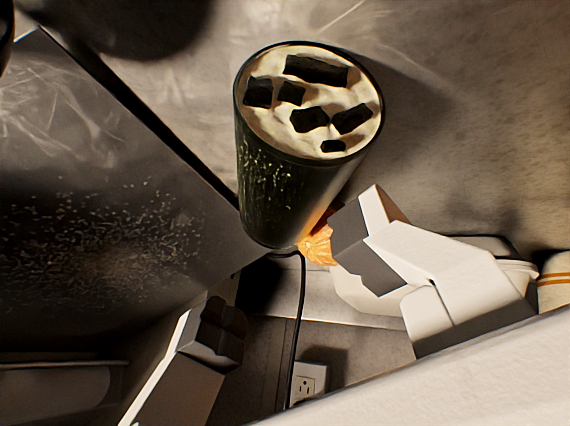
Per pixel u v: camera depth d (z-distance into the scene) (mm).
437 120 193
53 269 292
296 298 614
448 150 219
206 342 86
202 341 85
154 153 244
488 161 224
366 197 69
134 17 155
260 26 150
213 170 292
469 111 183
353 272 66
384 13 137
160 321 476
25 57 163
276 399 569
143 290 393
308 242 296
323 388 508
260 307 628
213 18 149
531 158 215
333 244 66
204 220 339
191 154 270
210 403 89
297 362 537
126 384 448
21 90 173
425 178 256
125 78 195
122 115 209
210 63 175
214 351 87
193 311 96
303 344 597
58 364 363
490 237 341
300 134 133
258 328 638
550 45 141
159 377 82
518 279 311
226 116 216
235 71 178
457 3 129
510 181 244
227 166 281
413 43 148
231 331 96
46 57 167
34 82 173
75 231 268
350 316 568
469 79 162
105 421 434
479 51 147
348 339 577
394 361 539
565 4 125
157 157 248
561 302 342
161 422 80
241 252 432
